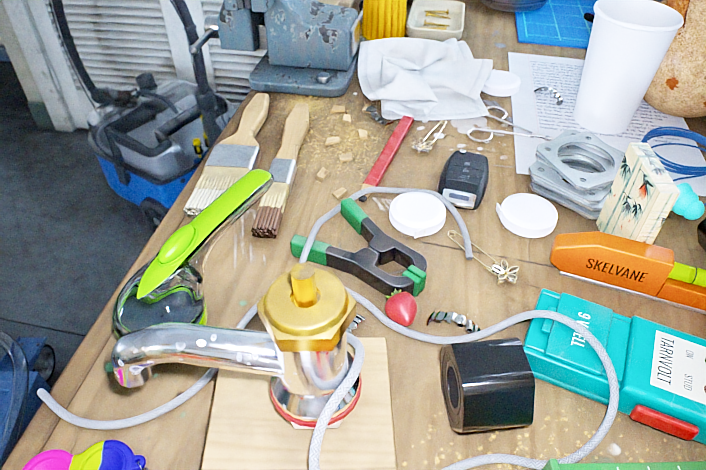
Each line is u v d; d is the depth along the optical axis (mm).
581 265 422
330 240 469
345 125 608
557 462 301
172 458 326
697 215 467
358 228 467
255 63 1893
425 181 531
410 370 372
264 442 297
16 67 2103
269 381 326
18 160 2114
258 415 309
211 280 435
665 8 539
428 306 414
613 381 329
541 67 715
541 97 654
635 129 601
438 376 368
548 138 574
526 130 592
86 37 1971
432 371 371
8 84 2609
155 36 1904
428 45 673
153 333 269
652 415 322
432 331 397
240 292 425
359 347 311
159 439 335
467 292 424
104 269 1667
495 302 417
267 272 441
